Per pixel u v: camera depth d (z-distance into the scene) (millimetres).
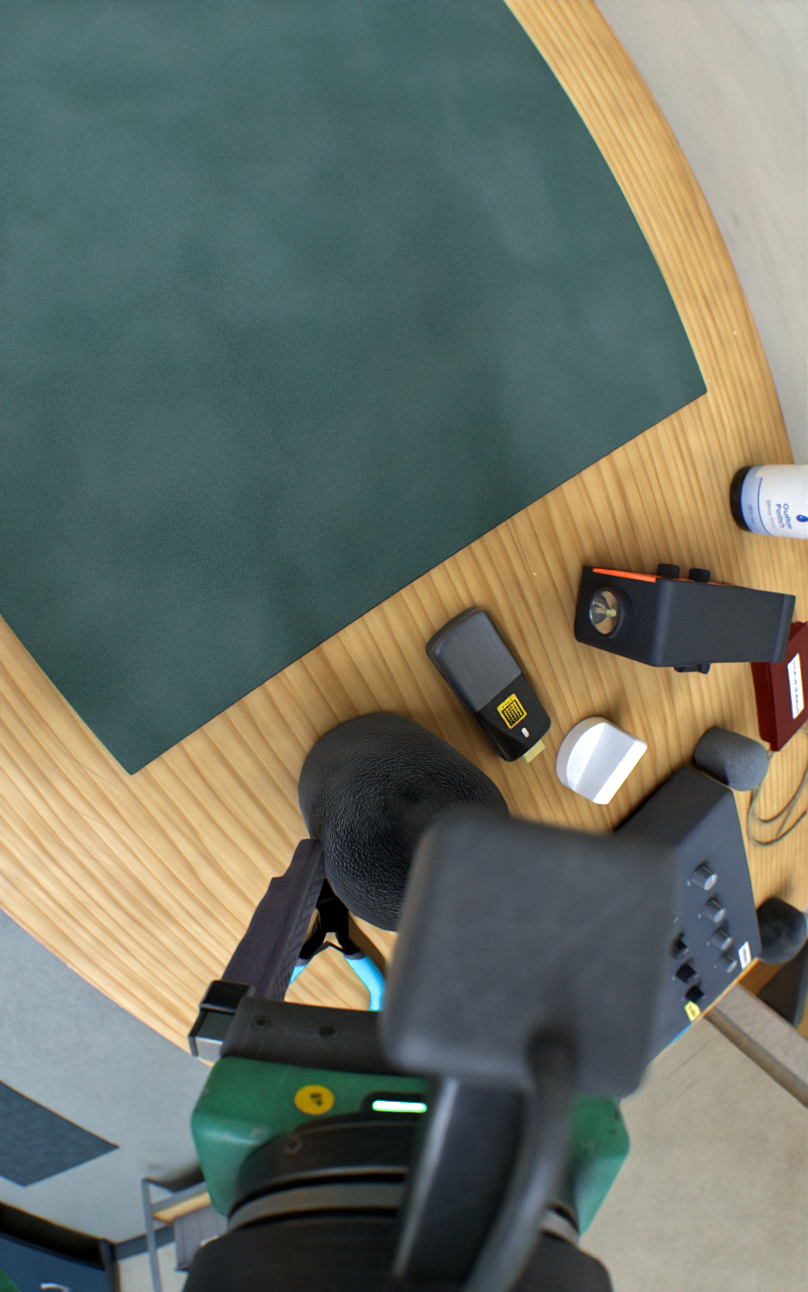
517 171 224
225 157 180
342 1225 50
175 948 267
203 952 274
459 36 190
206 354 203
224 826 261
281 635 244
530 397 258
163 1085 1300
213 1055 107
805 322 290
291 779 267
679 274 277
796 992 3064
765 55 173
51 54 134
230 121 174
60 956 244
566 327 256
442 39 188
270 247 199
